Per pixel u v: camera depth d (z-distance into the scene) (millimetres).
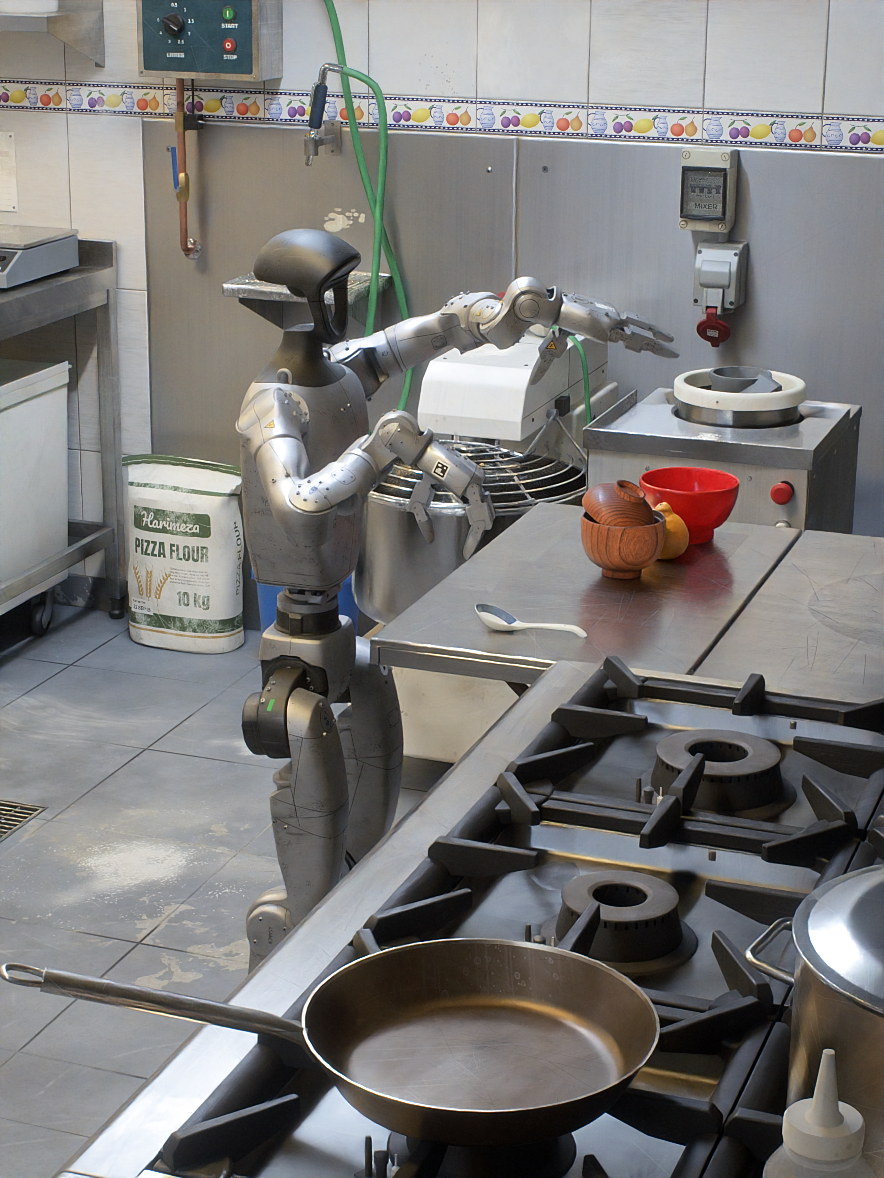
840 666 2859
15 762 4717
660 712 2725
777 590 3161
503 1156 1765
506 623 2996
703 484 3451
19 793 4559
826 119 4723
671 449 4096
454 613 3051
